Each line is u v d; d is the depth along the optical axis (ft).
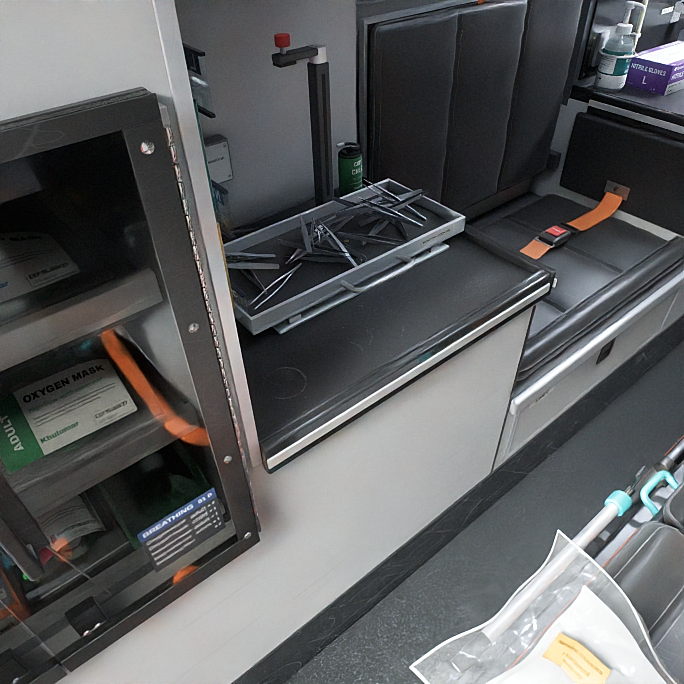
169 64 1.164
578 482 4.598
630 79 4.814
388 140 3.662
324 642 3.620
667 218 4.532
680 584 2.453
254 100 2.961
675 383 5.403
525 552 4.156
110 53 1.087
